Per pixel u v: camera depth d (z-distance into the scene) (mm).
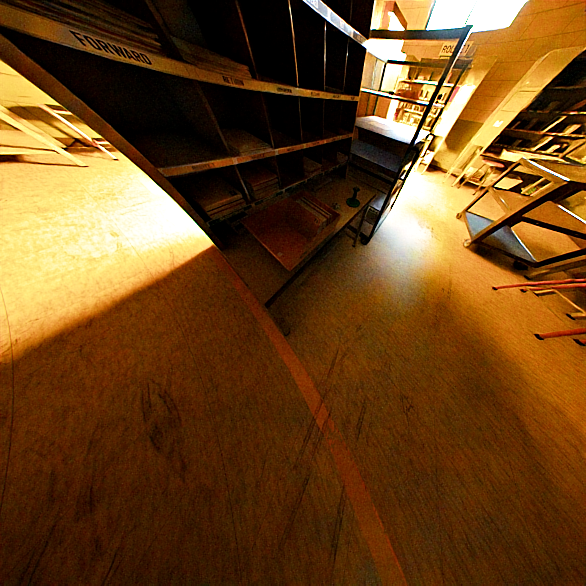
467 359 1117
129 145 338
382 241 1767
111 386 880
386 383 953
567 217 1591
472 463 874
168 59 325
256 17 525
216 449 780
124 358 932
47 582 690
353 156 1534
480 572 760
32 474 778
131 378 891
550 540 838
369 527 740
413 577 723
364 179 1276
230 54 464
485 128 2639
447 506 800
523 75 2720
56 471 776
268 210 675
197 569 684
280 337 1009
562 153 2752
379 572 713
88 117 305
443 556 752
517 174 3219
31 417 848
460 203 2797
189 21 475
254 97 494
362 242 1673
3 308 1076
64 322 1029
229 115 606
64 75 407
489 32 2767
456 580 741
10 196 1577
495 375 1101
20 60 269
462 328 1242
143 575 683
